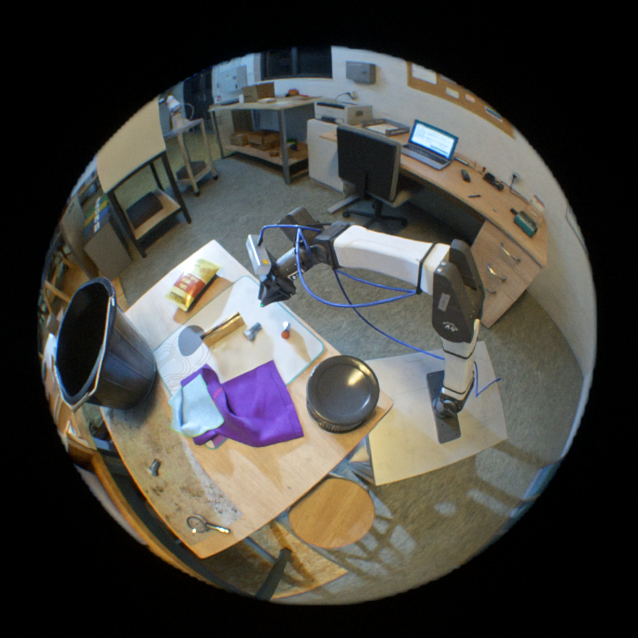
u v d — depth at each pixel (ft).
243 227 6.377
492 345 4.639
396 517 3.197
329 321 4.975
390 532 3.051
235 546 2.891
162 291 2.420
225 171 8.222
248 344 2.106
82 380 1.455
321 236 1.387
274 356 2.054
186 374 1.976
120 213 4.452
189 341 2.124
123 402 1.535
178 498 1.456
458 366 1.337
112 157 2.855
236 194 7.247
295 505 2.245
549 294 4.646
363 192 4.601
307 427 1.794
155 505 1.374
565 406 3.618
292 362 2.028
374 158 3.759
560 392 3.866
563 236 3.132
